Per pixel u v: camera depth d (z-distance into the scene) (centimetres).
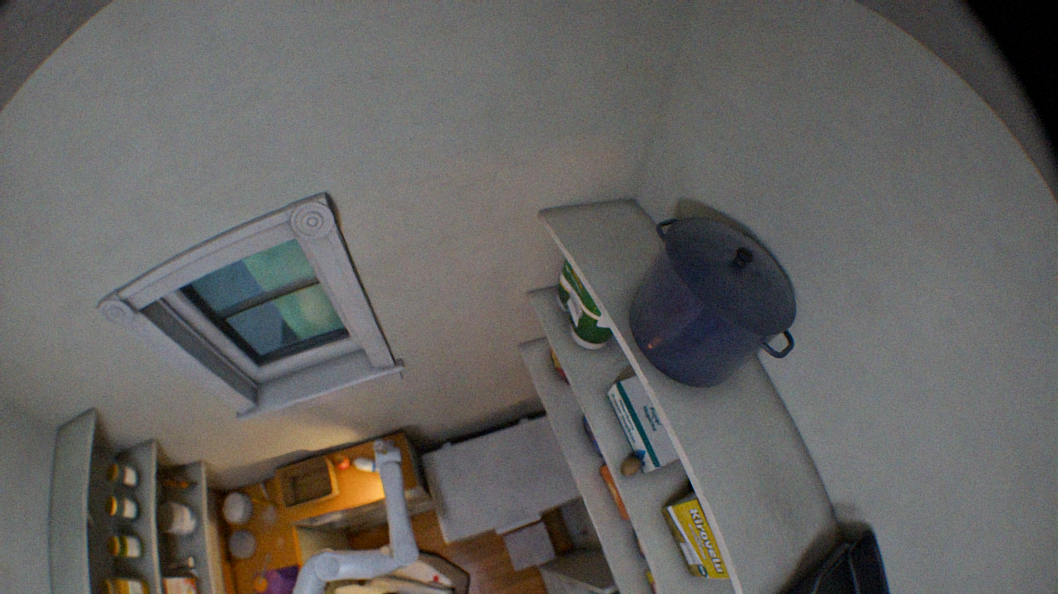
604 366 91.1
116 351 59.7
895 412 30.1
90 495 74.1
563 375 119.2
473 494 168.7
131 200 36.4
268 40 28.0
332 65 35.5
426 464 175.3
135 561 76.2
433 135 52.2
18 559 33.9
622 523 101.1
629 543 98.2
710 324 41.9
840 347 38.8
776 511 44.9
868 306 31.8
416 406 148.9
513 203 71.8
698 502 59.7
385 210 63.2
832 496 44.3
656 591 87.9
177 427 97.3
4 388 40.2
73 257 35.9
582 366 91.1
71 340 48.6
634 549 97.4
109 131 24.6
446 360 123.5
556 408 118.2
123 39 14.4
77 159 23.7
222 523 150.4
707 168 53.3
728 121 43.1
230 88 31.5
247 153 41.9
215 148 38.3
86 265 39.2
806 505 44.8
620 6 34.6
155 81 23.6
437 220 69.9
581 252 68.8
